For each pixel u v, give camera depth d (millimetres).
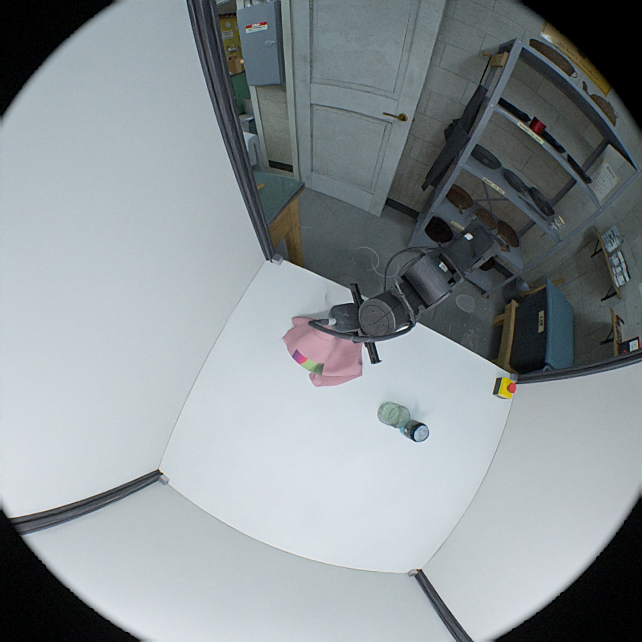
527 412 456
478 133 579
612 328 351
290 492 494
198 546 276
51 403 124
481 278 1510
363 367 619
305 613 140
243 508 464
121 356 285
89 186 122
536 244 1131
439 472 502
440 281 260
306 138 1361
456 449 525
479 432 538
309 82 863
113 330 253
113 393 275
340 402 587
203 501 460
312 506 478
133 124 125
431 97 749
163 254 311
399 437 550
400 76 620
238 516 451
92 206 142
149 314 332
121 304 257
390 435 553
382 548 405
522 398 515
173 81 122
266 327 654
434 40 297
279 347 636
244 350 631
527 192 794
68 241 126
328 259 1659
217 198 371
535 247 1159
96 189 135
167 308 378
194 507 435
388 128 1005
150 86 101
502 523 250
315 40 533
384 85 720
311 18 363
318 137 1317
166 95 132
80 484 146
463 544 306
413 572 322
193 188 299
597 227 496
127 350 298
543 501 176
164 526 276
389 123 966
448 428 551
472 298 1579
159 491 402
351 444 547
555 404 343
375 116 954
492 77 364
